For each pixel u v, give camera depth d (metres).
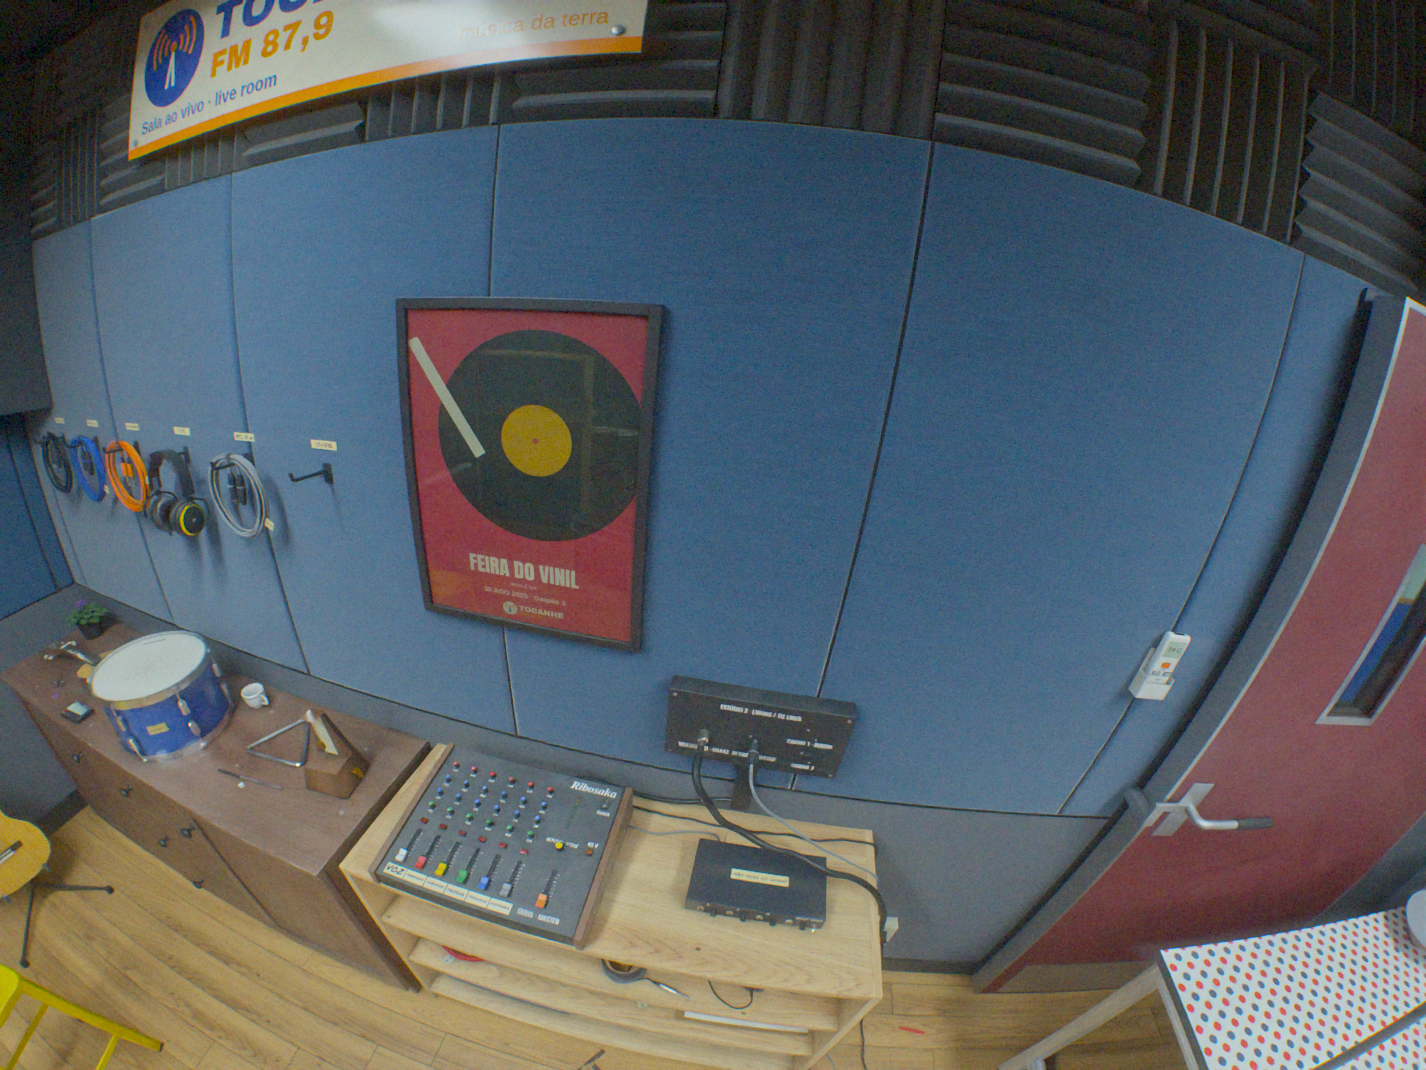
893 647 0.900
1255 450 0.661
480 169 0.671
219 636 1.223
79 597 1.349
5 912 0.819
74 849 1.146
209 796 0.890
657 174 0.650
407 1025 1.064
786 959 0.808
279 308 0.802
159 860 1.263
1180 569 0.760
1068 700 0.895
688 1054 1.073
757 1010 0.878
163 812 0.947
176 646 1.054
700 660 0.970
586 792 1.036
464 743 1.187
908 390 0.726
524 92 0.630
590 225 0.691
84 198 0.746
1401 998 0.473
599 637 0.966
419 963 1.037
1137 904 1.028
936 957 1.340
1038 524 0.773
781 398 0.759
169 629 1.276
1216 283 0.577
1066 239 0.602
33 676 1.004
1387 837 0.850
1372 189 0.451
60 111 0.651
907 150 0.591
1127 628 0.818
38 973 0.728
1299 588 0.656
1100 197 0.568
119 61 0.599
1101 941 1.113
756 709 0.942
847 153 0.605
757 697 0.950
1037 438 0.721
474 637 1.035
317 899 0.922
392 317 0.785
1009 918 1.212
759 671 0.961
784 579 0.877
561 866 0.889
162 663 0.987
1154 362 0.644
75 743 0.958
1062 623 0.834
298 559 1.038
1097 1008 0.835
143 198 0.747
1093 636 0.835
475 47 0.568
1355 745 0.752
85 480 1.042
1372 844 0.866
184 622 1.240
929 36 0.517
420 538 0.935
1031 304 0.648
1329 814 0.838
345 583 1.040
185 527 0.950
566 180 0.667
